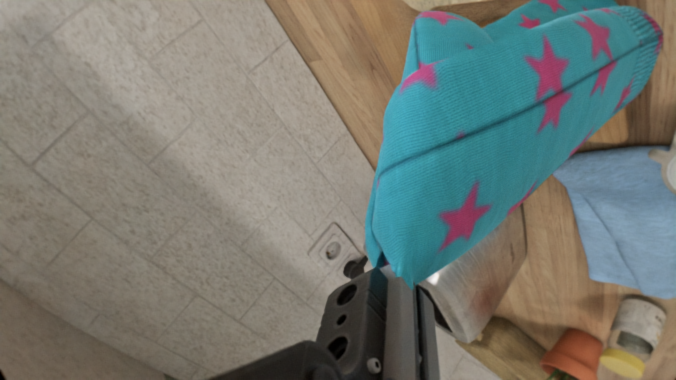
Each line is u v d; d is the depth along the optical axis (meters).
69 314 0.412
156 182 0.458
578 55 0.087
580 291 0.537
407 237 0.082
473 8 0.280
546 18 0.184
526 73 0.079
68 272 0.405
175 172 0.472
